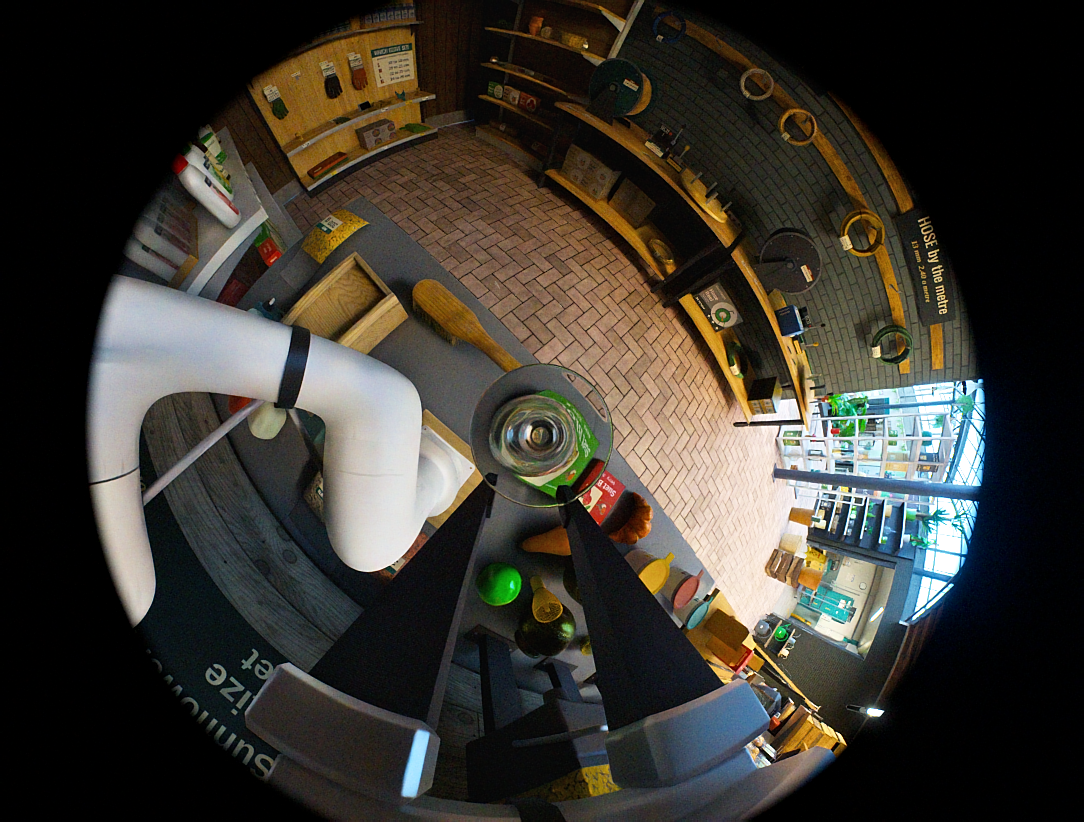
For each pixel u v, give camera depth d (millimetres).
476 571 412
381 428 127
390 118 731
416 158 1099
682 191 748
